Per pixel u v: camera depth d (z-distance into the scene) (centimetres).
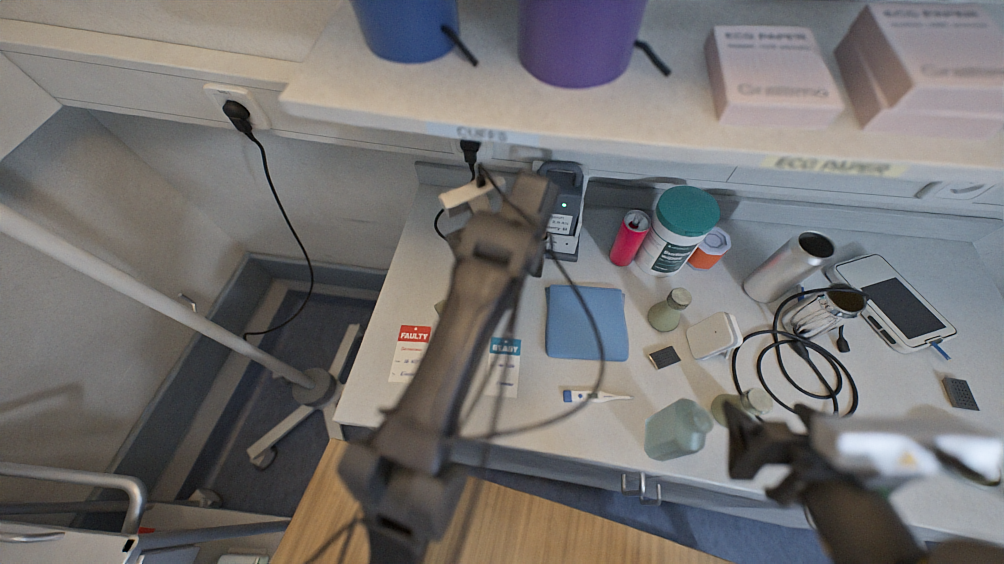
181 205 119.8
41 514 99.0
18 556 62.7
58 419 98.8
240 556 105.4
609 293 80.0
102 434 108.7
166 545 68.6
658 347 75.8
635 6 41.3
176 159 106.1
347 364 164.7
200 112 81.9
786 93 42.3
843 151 41.8
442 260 85.2
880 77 42.5
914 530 78.5
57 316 95.4
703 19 54.1
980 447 26.5
